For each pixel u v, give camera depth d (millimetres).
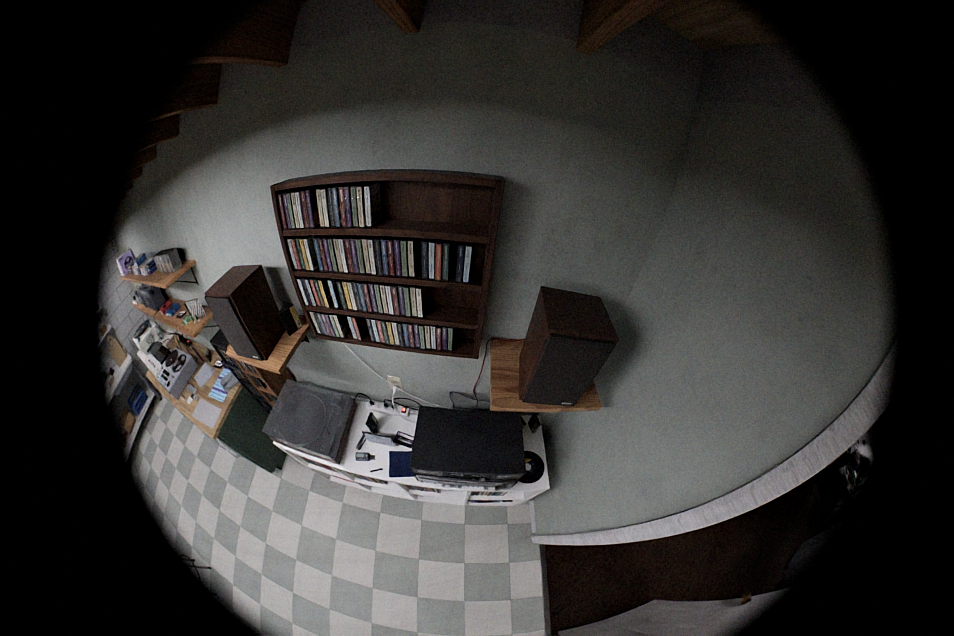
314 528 891
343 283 617
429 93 388
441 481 831
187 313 613
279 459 1131
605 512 628
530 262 689
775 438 189
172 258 385
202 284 622
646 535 397
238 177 398
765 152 201
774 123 145
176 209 335
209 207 416
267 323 587
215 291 389
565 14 243
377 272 609
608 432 766
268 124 331
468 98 404
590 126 444
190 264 497
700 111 340
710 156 362
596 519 661
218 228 483
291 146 401
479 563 1012
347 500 1161
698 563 777
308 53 230
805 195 139
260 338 547
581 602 751
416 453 754
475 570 965
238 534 492
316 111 358
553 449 1239
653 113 395
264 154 387
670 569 826
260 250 586
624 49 289
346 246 545
